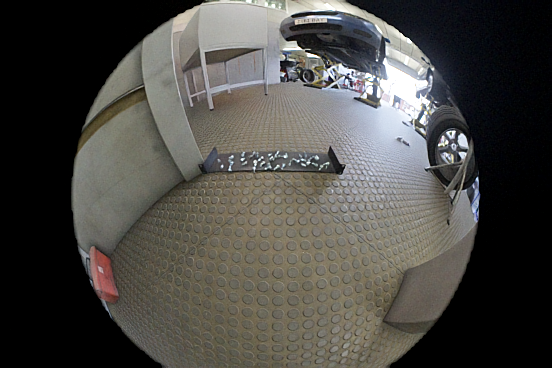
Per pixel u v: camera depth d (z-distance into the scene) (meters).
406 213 0.285
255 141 0.521
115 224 0.188
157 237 0.256
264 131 0.582
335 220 0.294
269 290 0.205
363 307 0.156
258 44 0.688
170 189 0.368
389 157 0.485
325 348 0.107
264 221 0.298
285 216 0.305
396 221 0.274
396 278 0.175
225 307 0.177
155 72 0.094
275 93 1.401
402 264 0.192
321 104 1.023
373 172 0.404
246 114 0.782
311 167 0.406
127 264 0.172
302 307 0.180
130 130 0.150
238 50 0.793
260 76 2.352
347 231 0.274
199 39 0.318
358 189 0.352
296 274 0.224
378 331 0.096
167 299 0.157
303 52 4.329
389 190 0.349
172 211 0.313
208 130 0.654
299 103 0.987
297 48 3.423
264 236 0.276
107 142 0.088
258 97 1.222
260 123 0.652
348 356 0.071
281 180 0.377
